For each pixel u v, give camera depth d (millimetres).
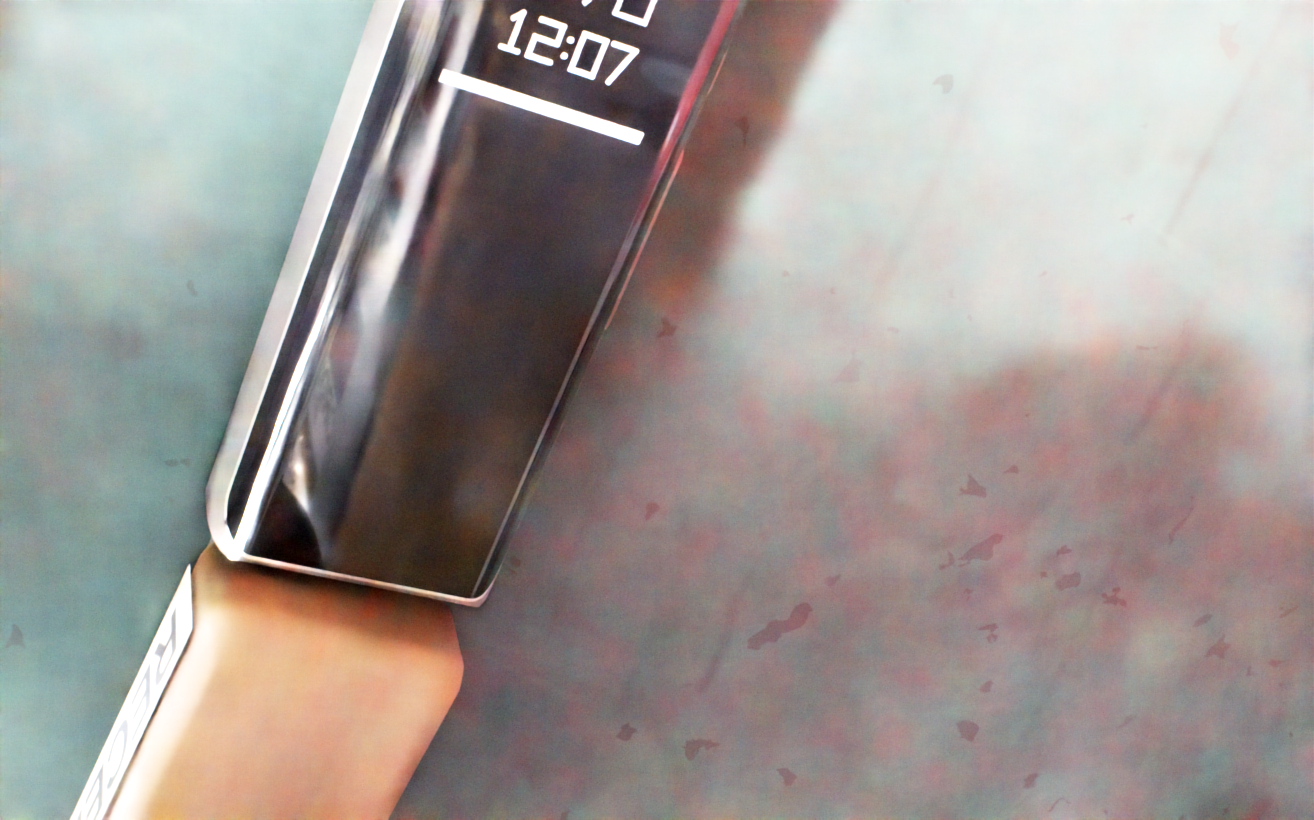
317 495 158
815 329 177
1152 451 196
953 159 171
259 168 155
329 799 170
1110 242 180
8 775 182
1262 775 229
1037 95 170
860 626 199
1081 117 172
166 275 158
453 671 167
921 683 206
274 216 158
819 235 172
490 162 146
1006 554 199
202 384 164
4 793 183
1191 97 174
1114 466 196
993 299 181
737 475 184
